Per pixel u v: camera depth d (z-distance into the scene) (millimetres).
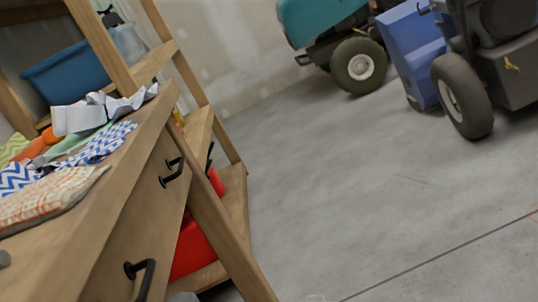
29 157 1095
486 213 1748
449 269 1589
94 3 3495
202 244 2109
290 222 2367
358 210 2172
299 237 2204
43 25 2460
